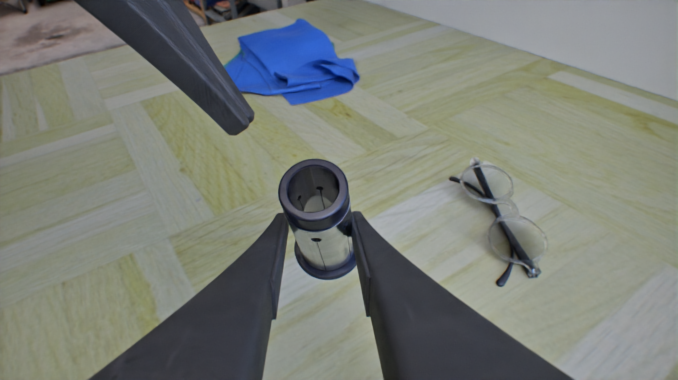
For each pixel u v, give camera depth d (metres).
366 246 0.142
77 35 3.629
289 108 0.590
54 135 0.573
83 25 3.867
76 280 0.363
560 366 0.277
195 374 0.080
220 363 0.083
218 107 0.145
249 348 0.089
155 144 0.536
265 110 0.590
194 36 0.143
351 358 0.291
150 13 0.128
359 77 0.641
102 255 0.385
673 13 0.510
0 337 0.321
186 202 0.439
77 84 0.711
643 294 0.316
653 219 0.377
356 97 0.604
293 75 0.646
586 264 0.342
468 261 0.353
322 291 0.338
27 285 0.361
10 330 0.326
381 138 0.513
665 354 0.277
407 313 0.100
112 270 0.370
